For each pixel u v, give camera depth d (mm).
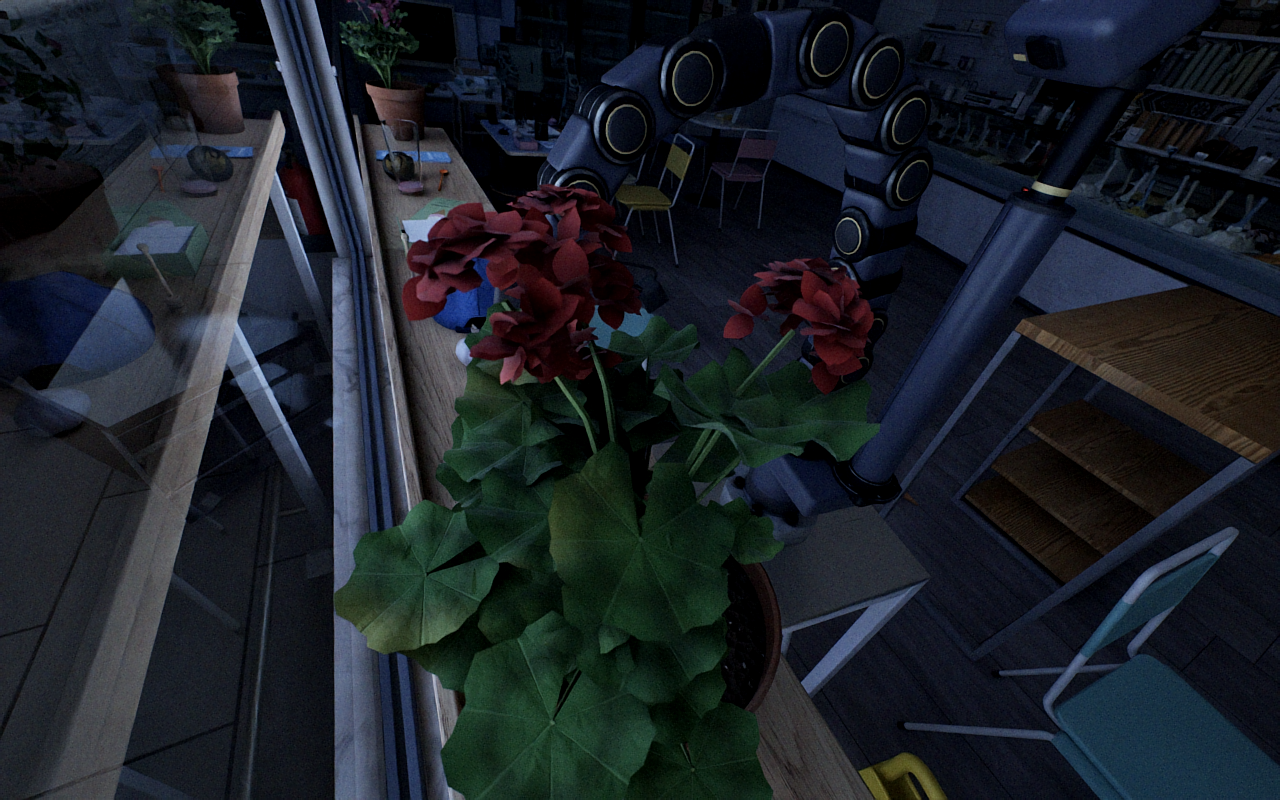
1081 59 319
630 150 330
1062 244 3531
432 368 721
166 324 1587
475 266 816
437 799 757
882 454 595
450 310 799
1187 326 1316
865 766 1257
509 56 3013
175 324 1594
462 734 159
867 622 877
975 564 1815
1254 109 4473
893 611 832
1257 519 2234
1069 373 1592
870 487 626
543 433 218
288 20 1537
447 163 1513
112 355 1441
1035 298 3736
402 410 602
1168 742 958
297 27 1555
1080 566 1792
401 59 5226
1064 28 318
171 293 1726
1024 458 1943
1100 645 915
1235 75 4481
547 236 185
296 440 1806
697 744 207
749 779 200
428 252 154
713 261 3760
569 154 325
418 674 888
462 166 1512
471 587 188
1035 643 1595
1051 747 1353
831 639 1512
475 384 234
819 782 384
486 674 169
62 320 1534
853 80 364
